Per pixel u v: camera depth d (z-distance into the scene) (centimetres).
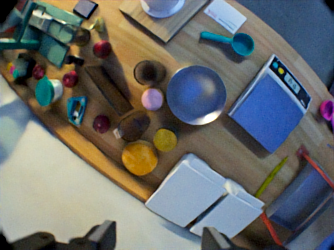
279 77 40.4
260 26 39.9
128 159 52.7
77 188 42.5
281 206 55.2
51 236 5.8
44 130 50.0
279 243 40.8
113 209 44.6
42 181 35.9
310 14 95.7
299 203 53.8
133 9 42.3
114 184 53.0
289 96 40.2
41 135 47.4
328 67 107.2
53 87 49.0
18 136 39.6
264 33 40.4
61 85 53.6
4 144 33.4
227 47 43.7
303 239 31.9
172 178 42.3
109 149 58.7
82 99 51.7
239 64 44.6
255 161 52.0
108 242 8.3
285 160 49.8
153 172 58.6
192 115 48.6
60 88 52.9
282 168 51.2
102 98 53.6
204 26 42.9
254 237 62.2
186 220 46.0
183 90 49.0
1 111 39.5
